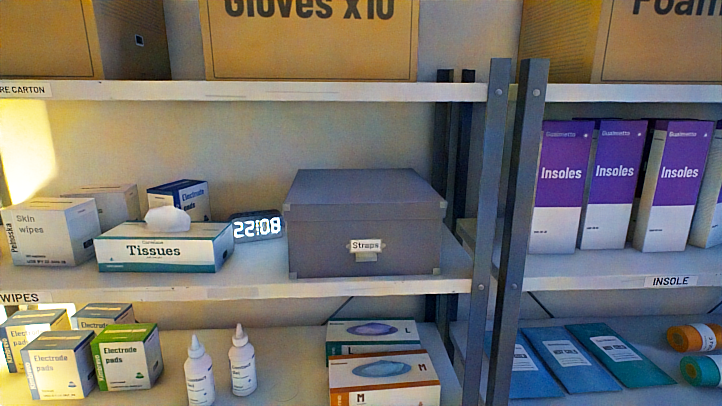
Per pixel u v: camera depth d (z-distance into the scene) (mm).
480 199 714
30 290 711
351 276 765
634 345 1101
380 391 845
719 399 909
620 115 1101
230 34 651
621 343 1083
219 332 1149
